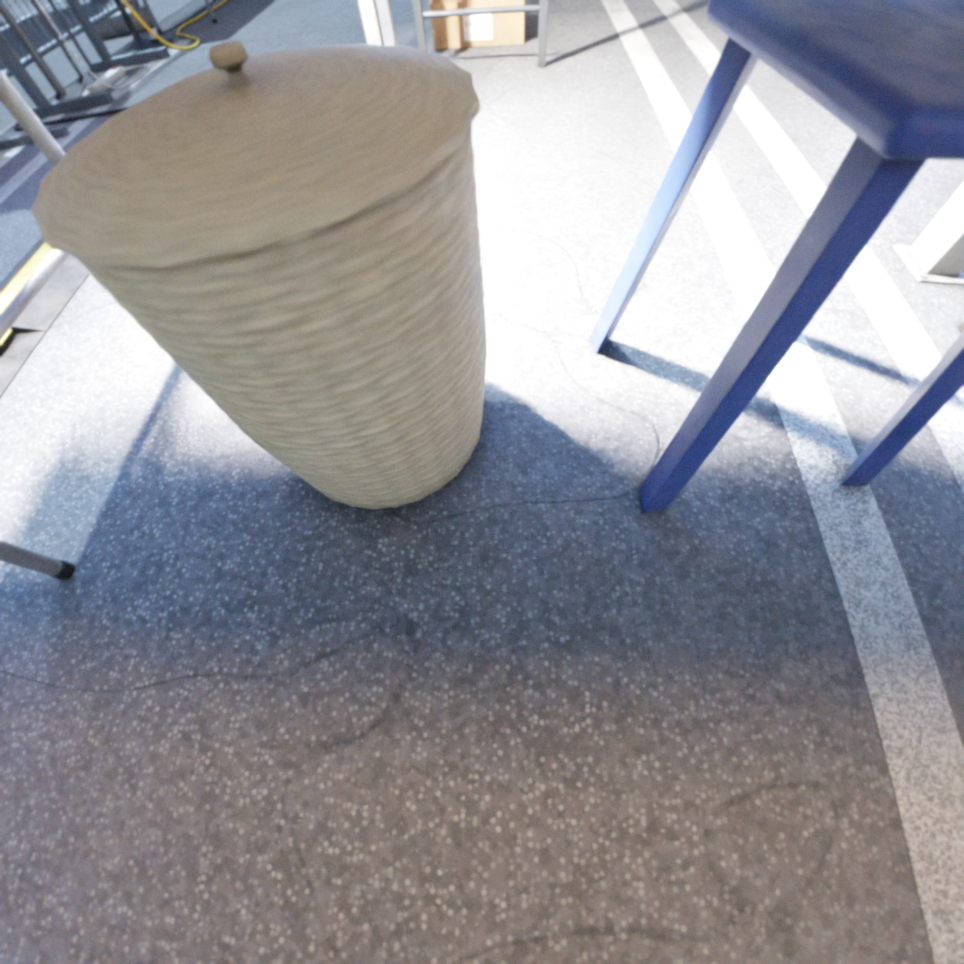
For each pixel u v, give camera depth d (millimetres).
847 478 554
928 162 980
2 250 1036
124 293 262
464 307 379
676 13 1634
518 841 407
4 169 1329
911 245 813
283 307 265
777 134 1057
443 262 317
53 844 415
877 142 206
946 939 337
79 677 502
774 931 355
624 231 865
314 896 391
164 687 493
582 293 778
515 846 405
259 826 422
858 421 615
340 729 464
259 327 273
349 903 388
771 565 522
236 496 615
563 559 543
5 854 410
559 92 1237
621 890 381
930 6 271
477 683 480
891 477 568
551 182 973
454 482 605
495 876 393
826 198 266
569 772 433
